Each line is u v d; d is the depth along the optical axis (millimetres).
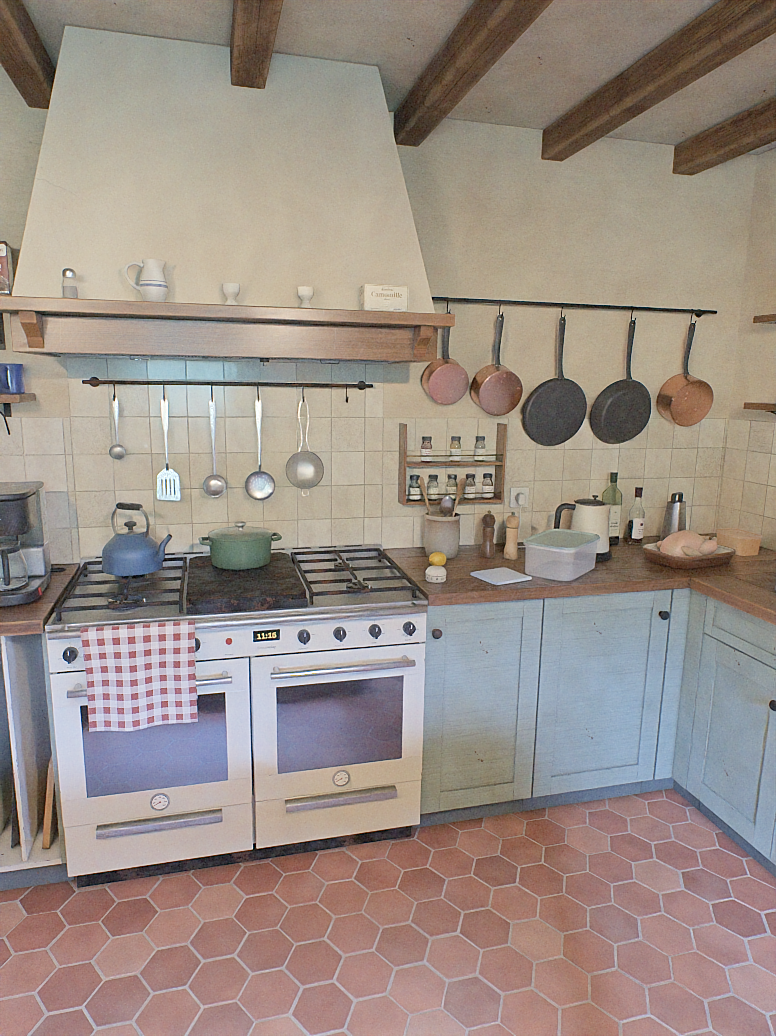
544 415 2742
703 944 1962
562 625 2379
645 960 1904
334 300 2056
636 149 2719
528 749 2432
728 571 2505
